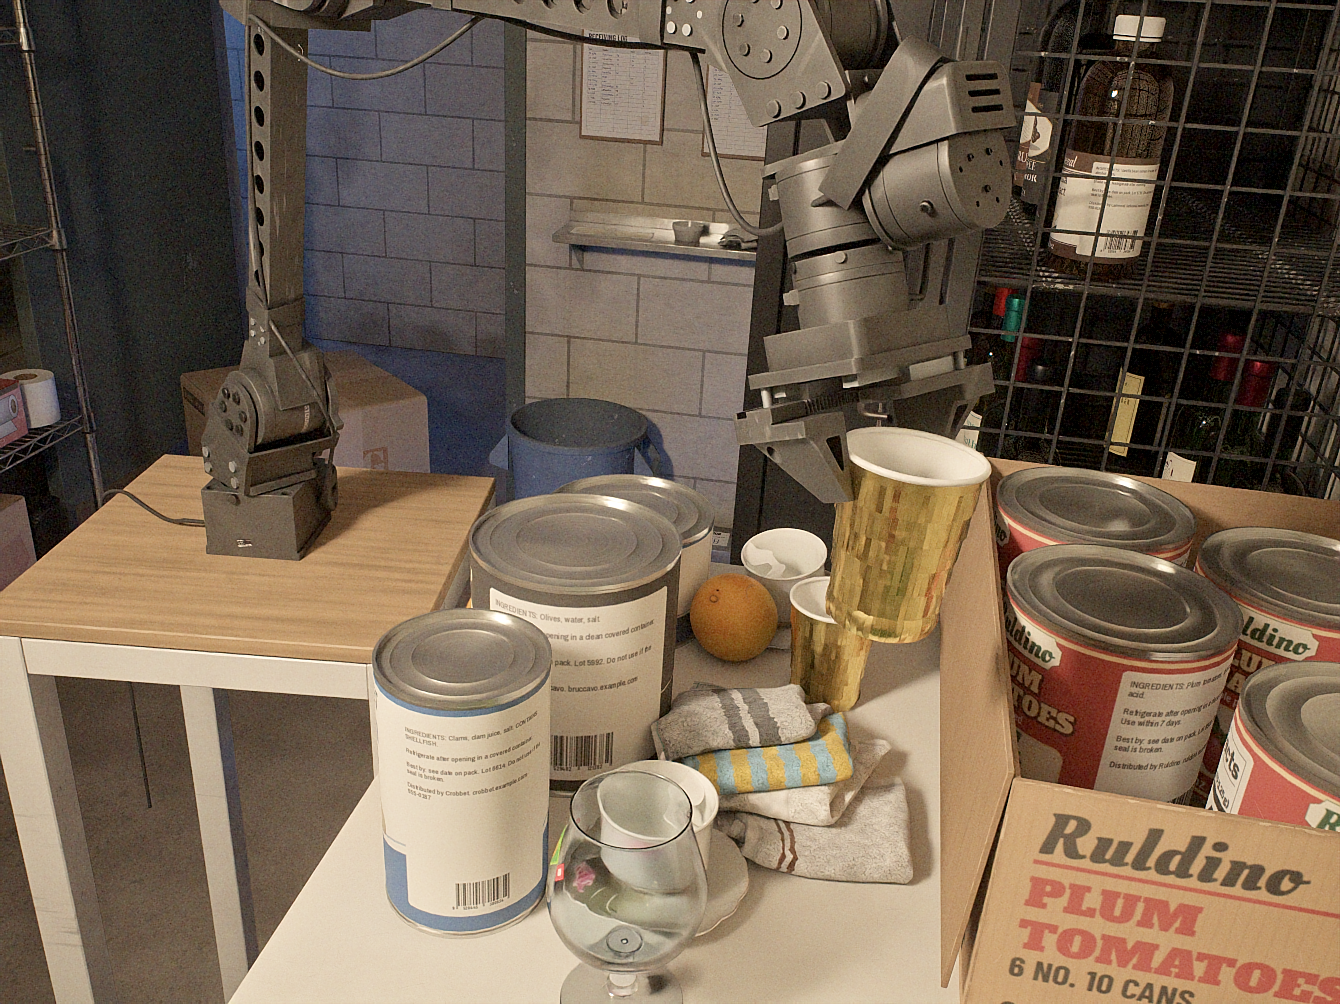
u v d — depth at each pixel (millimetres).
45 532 2658
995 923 659
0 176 2591
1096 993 664
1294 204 1601
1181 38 1637
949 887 729
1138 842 618
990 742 689
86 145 2825
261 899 2175
